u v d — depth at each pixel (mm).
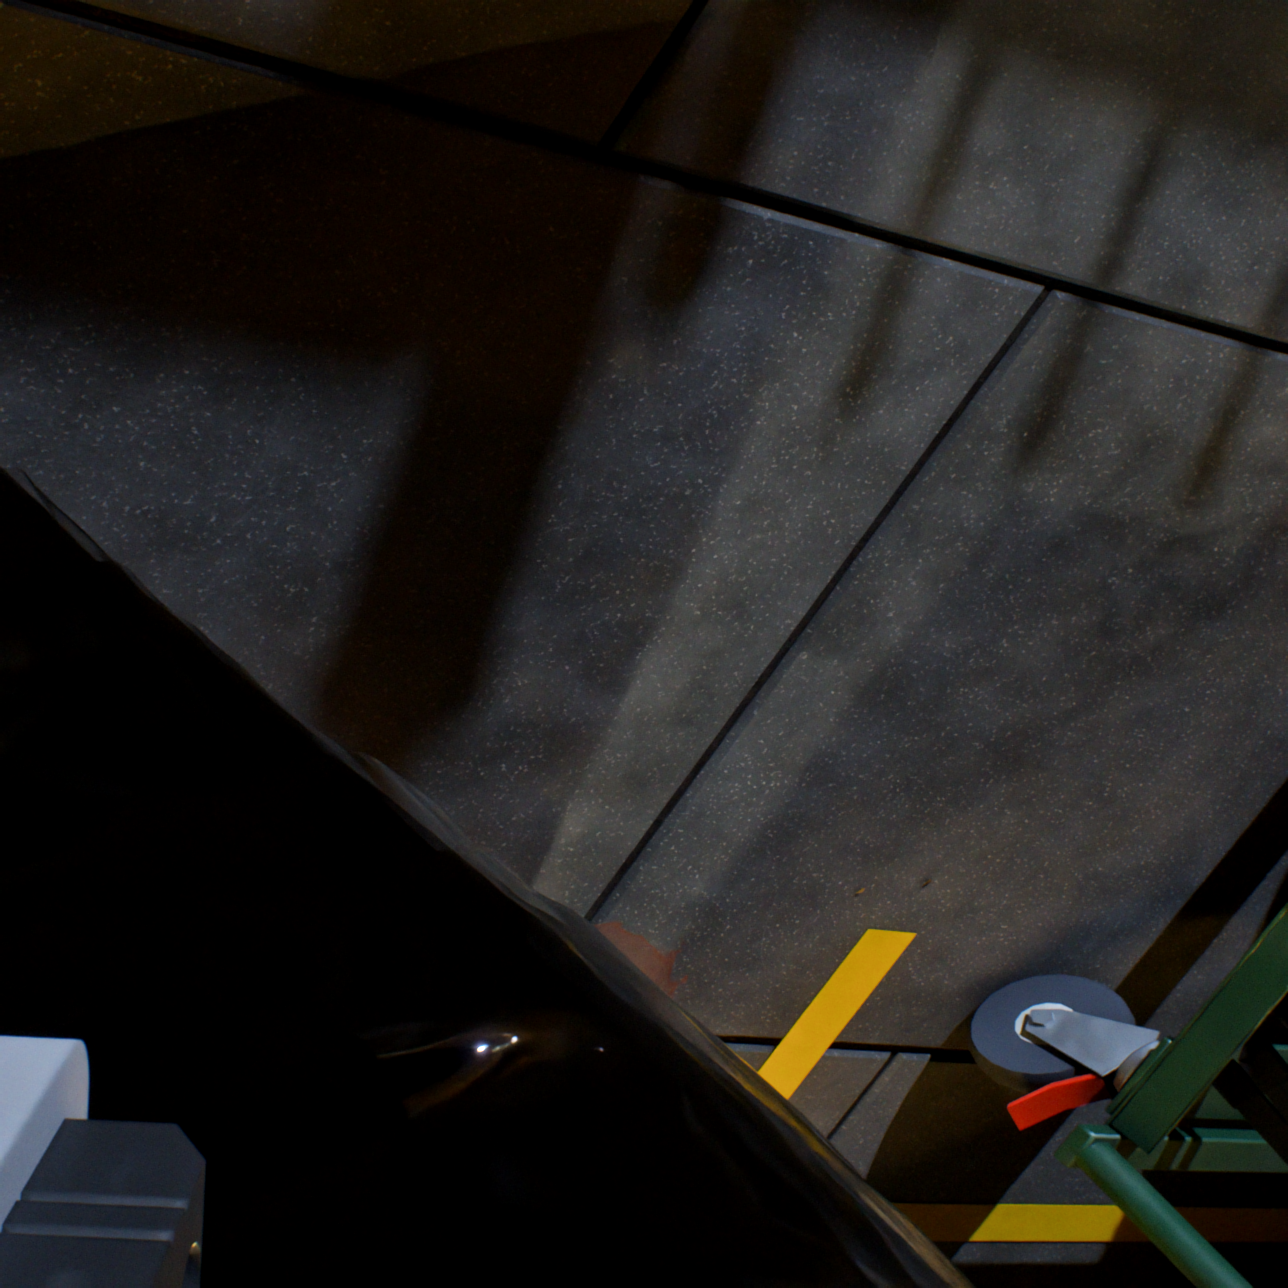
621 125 1488
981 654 1849
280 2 1353
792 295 1600
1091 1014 2028
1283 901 2166
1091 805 1992
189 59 1351
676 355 1589
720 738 1794
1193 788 2033
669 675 1734
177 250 1409
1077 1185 2274
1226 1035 1936
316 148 1410
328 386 1497
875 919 1961
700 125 1503
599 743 1742
